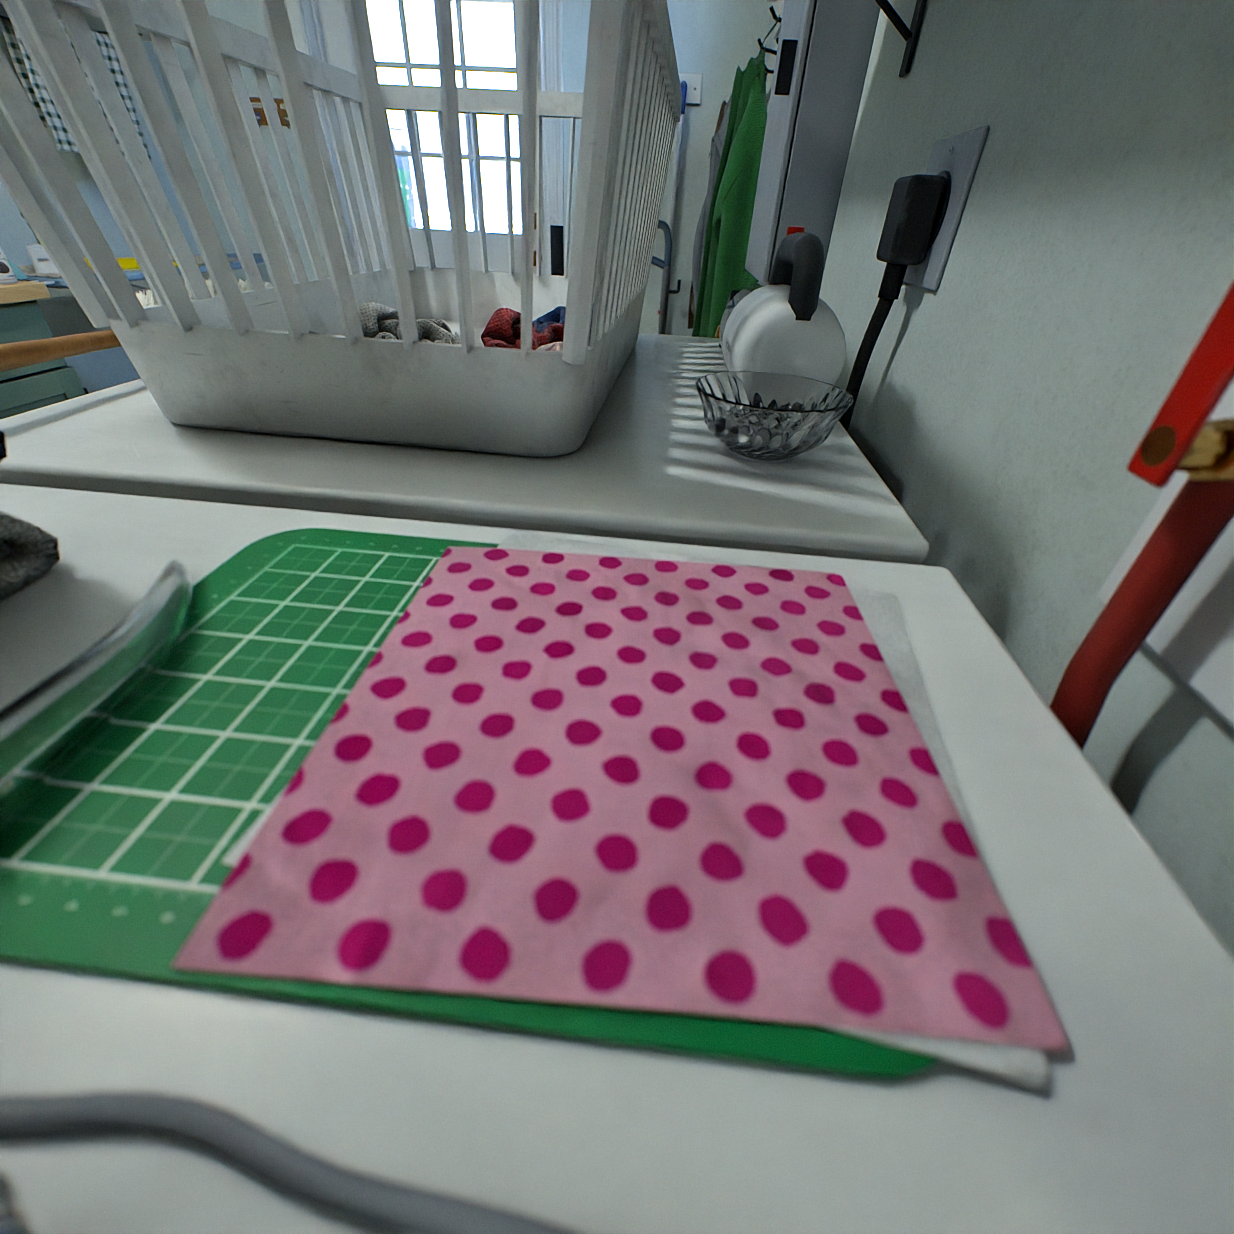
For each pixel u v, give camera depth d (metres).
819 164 0.861
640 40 0.342
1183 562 0.208
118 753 0.186
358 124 2.528
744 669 0.232
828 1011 0.133
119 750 0.187
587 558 0.301
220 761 0.185
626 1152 0.115
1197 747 0.233
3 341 1.451
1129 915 0.161
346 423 0.430
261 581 0.272
